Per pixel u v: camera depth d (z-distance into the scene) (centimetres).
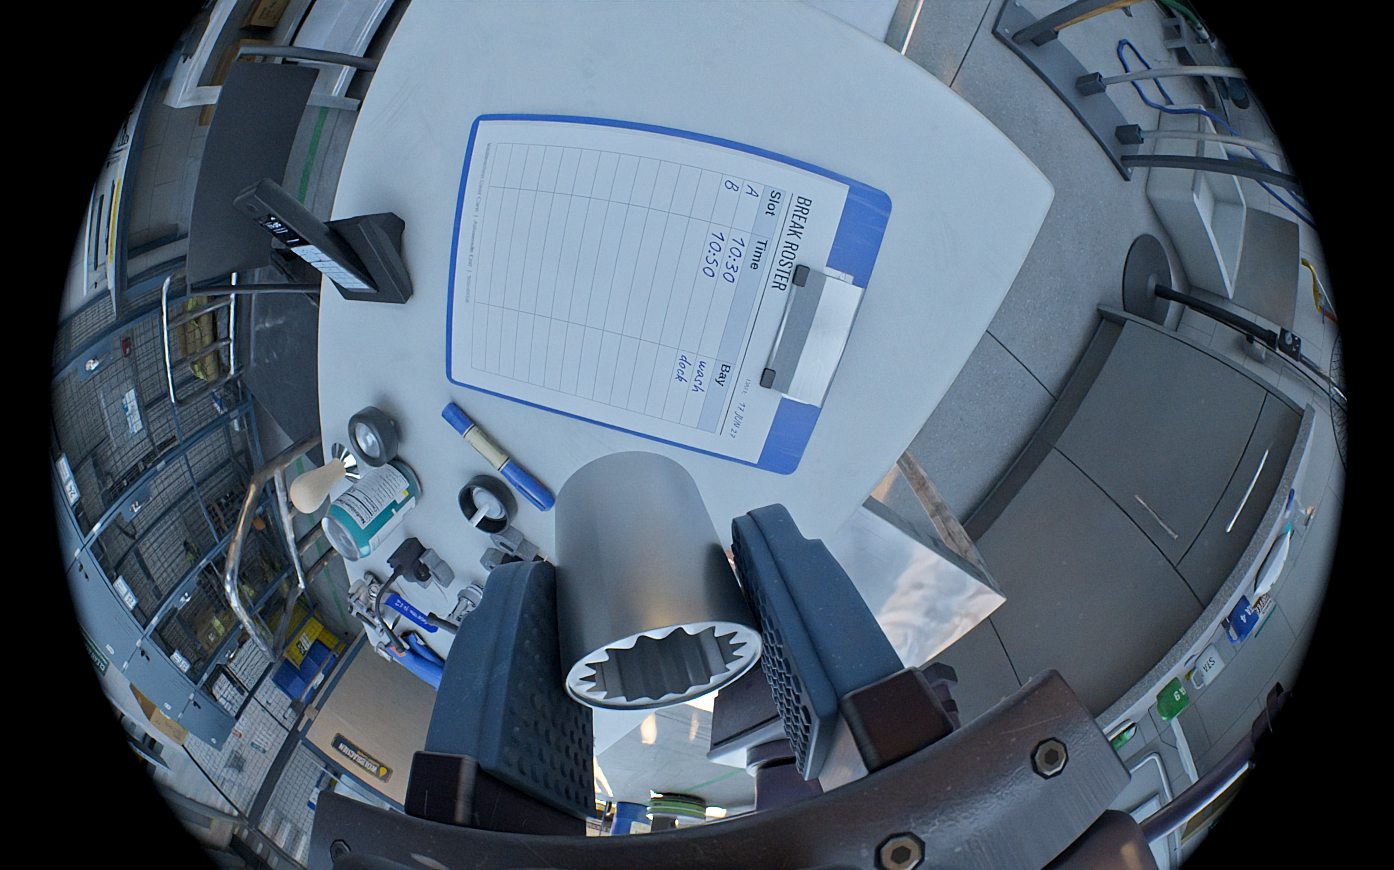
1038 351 92.3
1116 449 65.8
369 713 102.1
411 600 49.0
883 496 118.7
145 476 44.5
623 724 58.3
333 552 83.8
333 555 83.6
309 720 78.9
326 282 27.7
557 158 22.7
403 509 33.8
